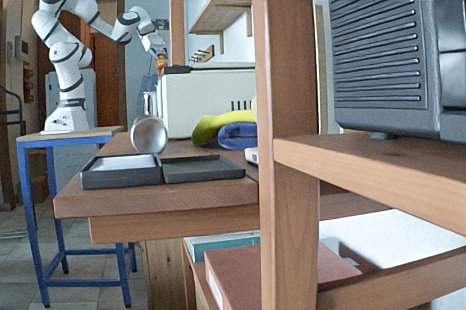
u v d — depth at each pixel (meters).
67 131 1.530
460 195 0.108
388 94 0.198
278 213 0.295
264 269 0.320
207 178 0.337
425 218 0.126
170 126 0.718
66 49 1.468
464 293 0.481
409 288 0.346
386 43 0.192
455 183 0.111
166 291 1.361
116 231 0.350
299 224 0.300
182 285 1.373
